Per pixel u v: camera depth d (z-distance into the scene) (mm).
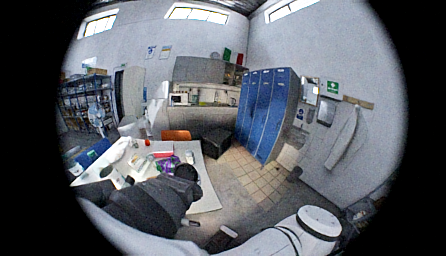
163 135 671
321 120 589
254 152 1409
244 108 1725
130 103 708
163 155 402
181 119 1506
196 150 628
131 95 687
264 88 1207
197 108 1579
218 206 197
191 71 1503
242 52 2185
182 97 1479
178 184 85
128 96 626
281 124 946
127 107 657
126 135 325
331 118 427
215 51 1826
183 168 168
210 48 1724
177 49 1288
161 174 88
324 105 536
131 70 488
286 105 874
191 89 1874
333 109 395
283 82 878
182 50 1379
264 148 1196
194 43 1445
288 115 965
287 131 970
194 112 1609
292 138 879
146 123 849
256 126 1398
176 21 715
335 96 342
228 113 2000
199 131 1783
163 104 1167
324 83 477
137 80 764
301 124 913
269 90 1119
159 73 1291
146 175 171
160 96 1124
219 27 1476
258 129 1351
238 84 2480
